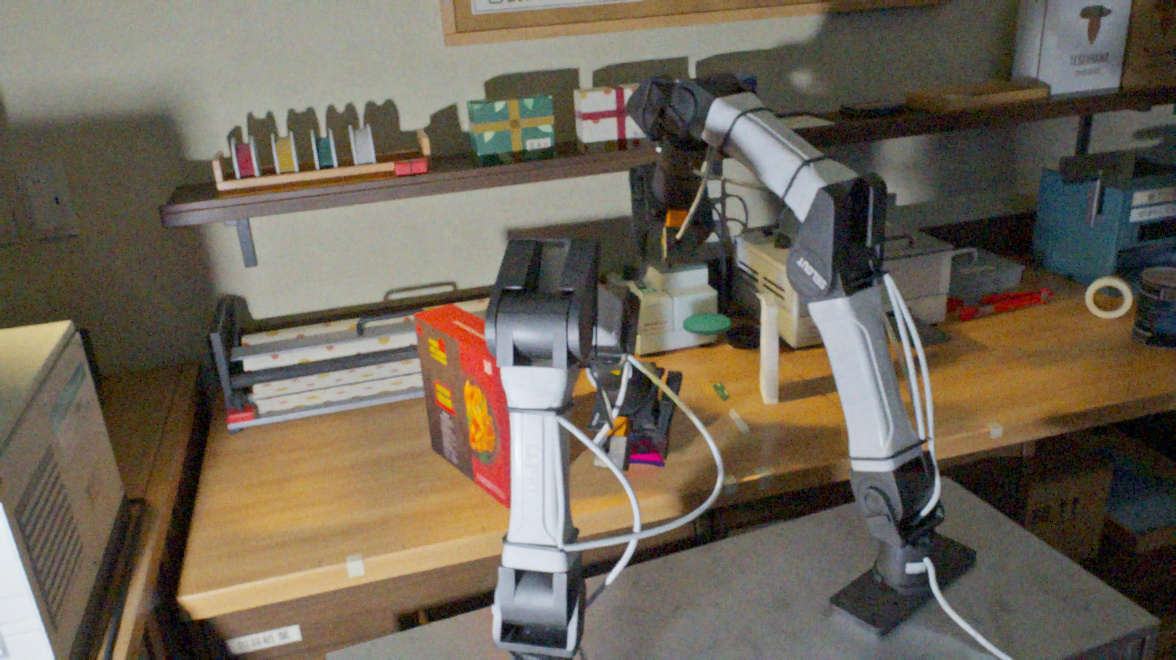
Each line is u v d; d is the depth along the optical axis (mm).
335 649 1190
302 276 1634
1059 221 1868
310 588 1127
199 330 1619
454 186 1450
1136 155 2034
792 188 1017
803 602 1058
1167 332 1530
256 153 1451
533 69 1619
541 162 1474
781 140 1029
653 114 1166
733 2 1661
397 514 1222
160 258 1560
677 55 1679
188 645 1196
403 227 1653
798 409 1425
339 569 1129
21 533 811
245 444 1429
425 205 1650
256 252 1599
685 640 1012
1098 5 1767
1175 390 1412
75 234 1506
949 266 1641
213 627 1132
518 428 876
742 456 1306
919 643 986
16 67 1409
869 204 997
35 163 1456
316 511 1241
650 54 1665
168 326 1602
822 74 1768
